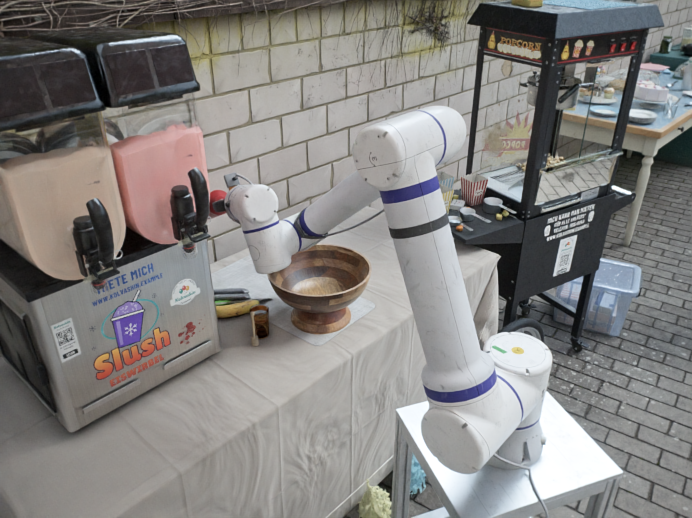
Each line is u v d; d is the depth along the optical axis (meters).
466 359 1.198
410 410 1.605
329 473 1.748
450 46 2.846
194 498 1.330
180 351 1.491
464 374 1.195
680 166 5.049
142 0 1.644
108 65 1.069
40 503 1.195
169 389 1.492
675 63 4.824
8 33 1.420
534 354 1.366
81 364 1.292
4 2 1.385
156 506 1.248
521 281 2.334
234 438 1.361
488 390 1.207
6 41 1.123
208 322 1.529
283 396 1.471
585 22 1.911
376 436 1.889
